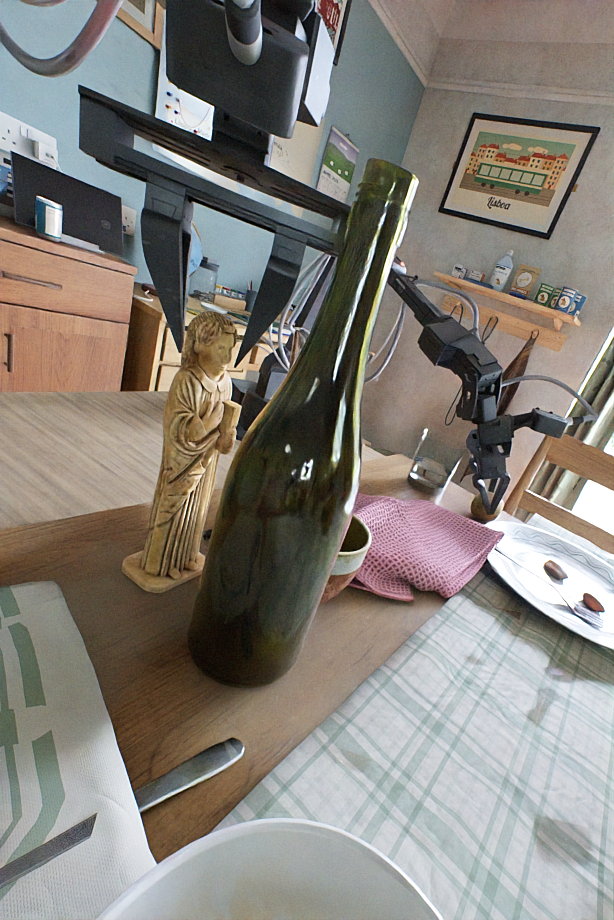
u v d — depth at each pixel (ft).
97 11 0.766
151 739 0.788
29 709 0.748
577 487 7.720
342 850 0.566
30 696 0.769
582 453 3.389
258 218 0.833
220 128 0.705
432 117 7.885
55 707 0.765
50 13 4.064
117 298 4.254
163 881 0.484
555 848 0.867
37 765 0.685
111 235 4.239
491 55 7.248
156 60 4.755
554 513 3.442
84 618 0.962
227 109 0.534
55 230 3.738
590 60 6.557
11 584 0.978
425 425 8.825
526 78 7.019
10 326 3.721
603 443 7.377
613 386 7.227
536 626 1.549
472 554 1.698
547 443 3.463
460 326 2.101
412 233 8.391
